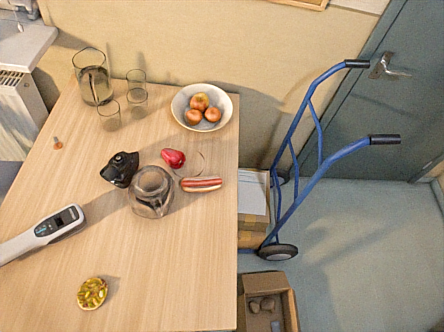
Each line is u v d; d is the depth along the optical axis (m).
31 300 0.643
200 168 0.987
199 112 1.079
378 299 1.507
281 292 1.372
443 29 1.091
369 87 1.306
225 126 1.129
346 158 1.764
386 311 1.476
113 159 0.844
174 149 0.965
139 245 0.784
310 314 1.387
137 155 0.948
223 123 1.067
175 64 1.130
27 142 1.225
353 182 1.975
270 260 1.485
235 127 1.138
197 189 0.907
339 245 1.659
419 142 1.695
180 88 1.195
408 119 1.512
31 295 0.649
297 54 1.137
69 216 0.736
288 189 1.821
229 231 0.874
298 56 1.145
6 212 0.745
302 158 1.691
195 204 0.902
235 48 1.094
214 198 0.930
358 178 1.984
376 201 1.918
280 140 1.566
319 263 1.564
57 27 0.966
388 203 1.930
